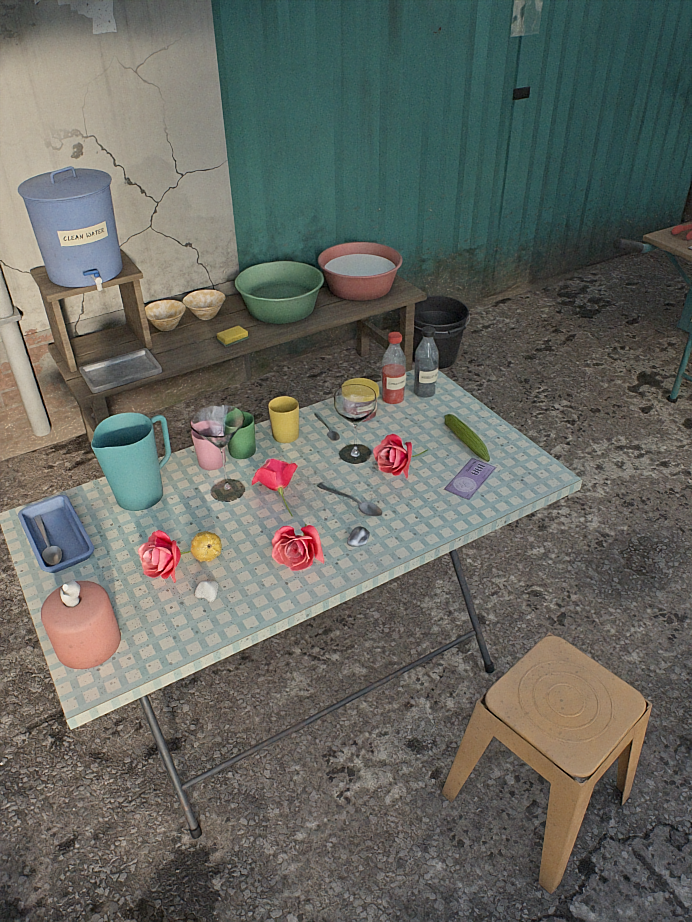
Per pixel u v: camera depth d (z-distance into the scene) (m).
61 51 2.296
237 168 2.880
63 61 2.314
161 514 1.645
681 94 3.943
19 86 2.289
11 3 2.158
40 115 2.365
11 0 2.154
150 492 1.638
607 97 3.692
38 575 1.507
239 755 1.842
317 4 2.707
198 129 2.655
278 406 1.844
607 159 3.920
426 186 3.418
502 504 1.656
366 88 2.995
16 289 2.626
